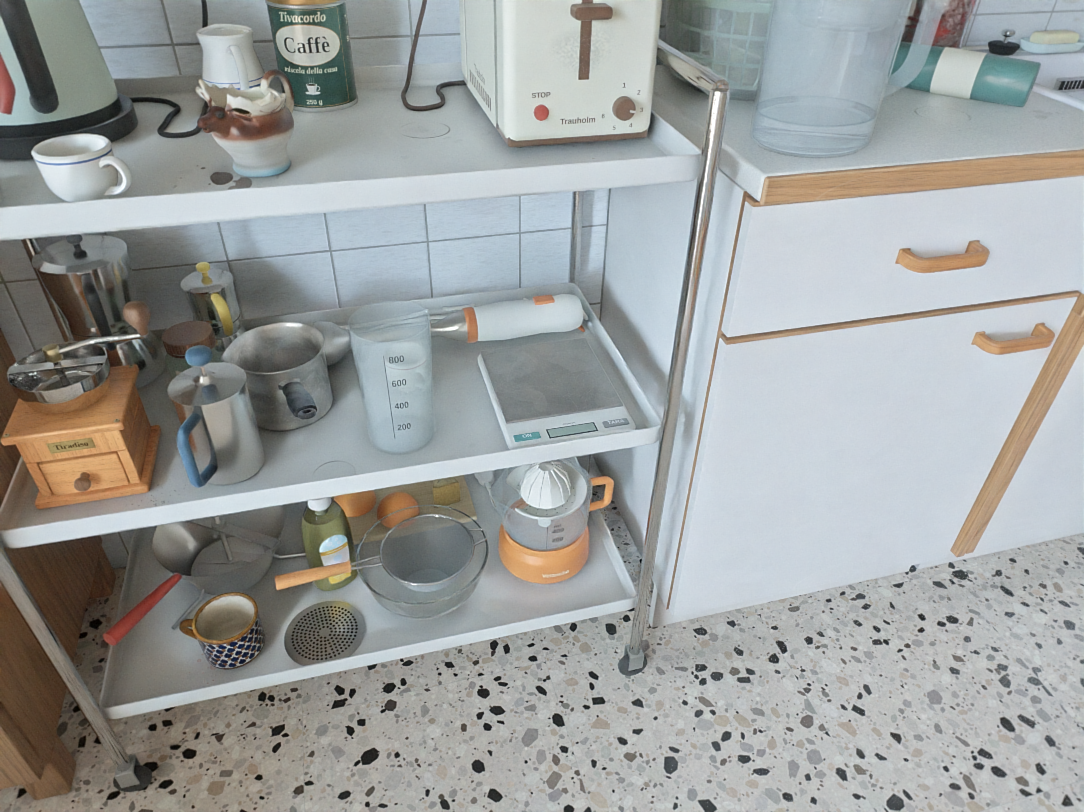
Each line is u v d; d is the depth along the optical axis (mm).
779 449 1080
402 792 1132
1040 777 1170
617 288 1285
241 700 1243
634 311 1222
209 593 1210
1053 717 1250
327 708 1235
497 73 806
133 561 1248
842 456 1126
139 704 1039
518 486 1223
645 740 1204
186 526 1259
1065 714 1254
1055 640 1368
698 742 1203
